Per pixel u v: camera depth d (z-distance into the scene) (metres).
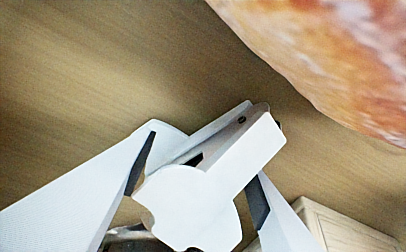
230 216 0.099
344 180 0.148
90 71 0.100
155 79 0.104
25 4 0.085
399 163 0.144
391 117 0.055
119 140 0.119
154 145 0.114
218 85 0.108
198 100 0.111
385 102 0.051
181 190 0.087
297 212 0.148
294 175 0.142
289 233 0.076
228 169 0.094
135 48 0.097
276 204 0.089
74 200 0.051
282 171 0.139
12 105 0.105
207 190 0.092
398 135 0.060
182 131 0.120
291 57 0.057
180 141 0.115
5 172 0.124
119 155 0.074
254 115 0.100
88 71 0.100
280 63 0.065
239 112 0.109
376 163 0.142
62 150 0.120
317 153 0.134
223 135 0.106
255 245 0.167
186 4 0.090
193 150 0.113
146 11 0.090
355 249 0.145
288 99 0.115
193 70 0.104
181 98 0.110
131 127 0.116
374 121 0.060
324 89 0.061
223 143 0.102
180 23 0.093
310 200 0.152
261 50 0.065
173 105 0.112
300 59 0.055
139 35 0.094
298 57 0.055
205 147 0.109
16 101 0.104
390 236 0.185
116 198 0.061
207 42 0.098
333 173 0.144
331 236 0.140
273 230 0.081
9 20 0.088
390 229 0.180
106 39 0.094
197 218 0.093
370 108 0.056
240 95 0.112
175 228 0.089
